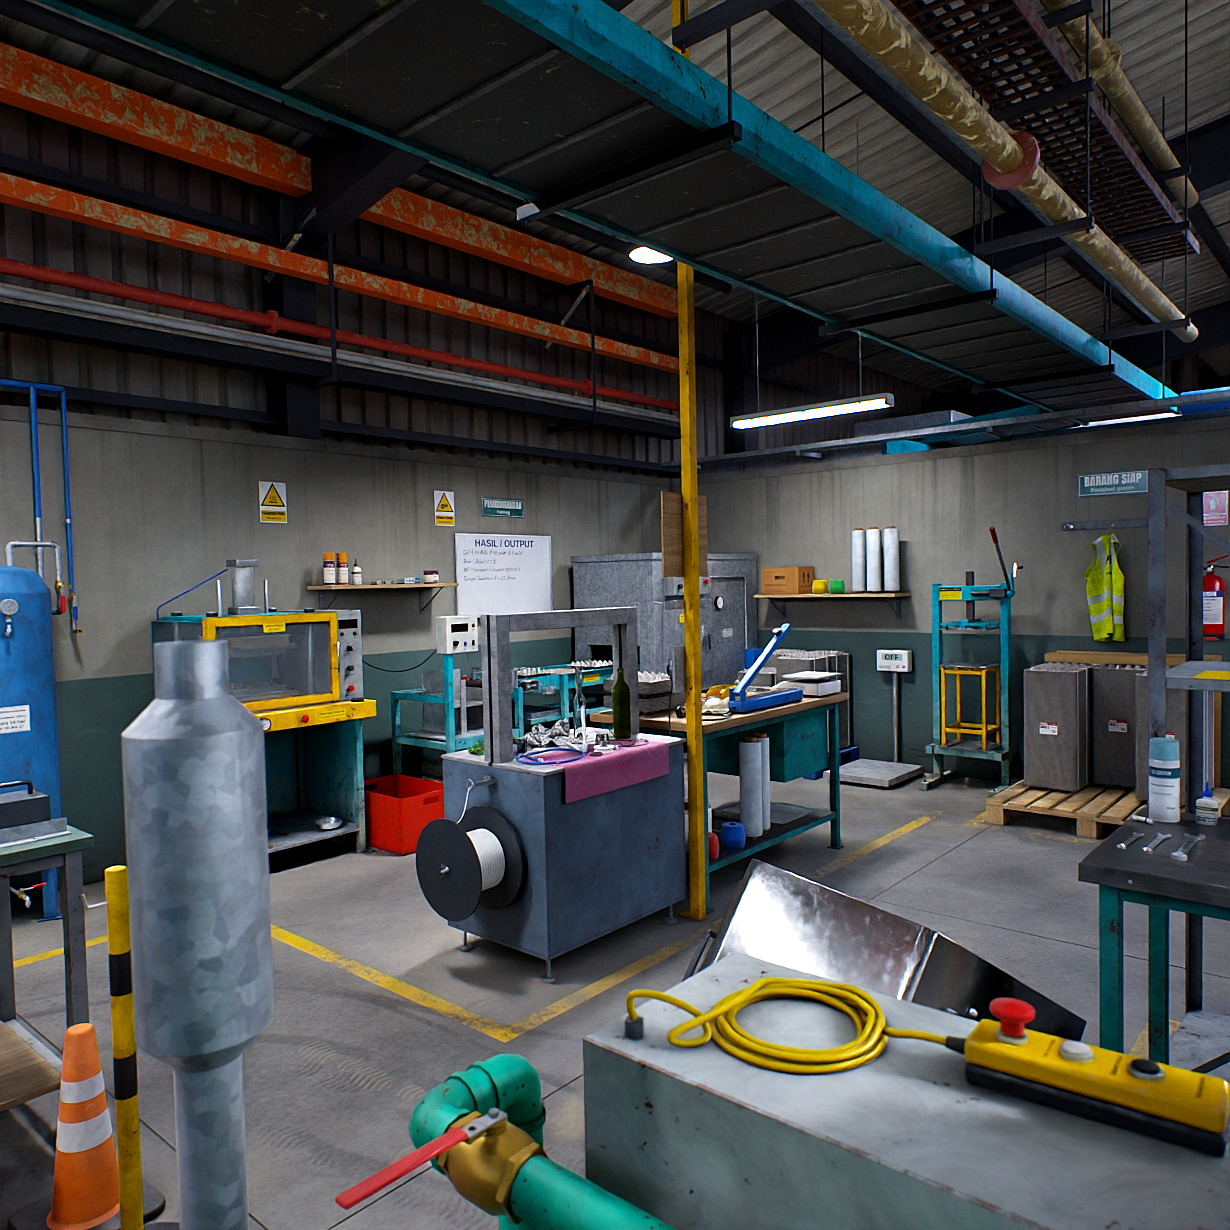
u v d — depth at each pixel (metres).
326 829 5.149
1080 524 6.198
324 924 4.113
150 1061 2.948
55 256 4.853
